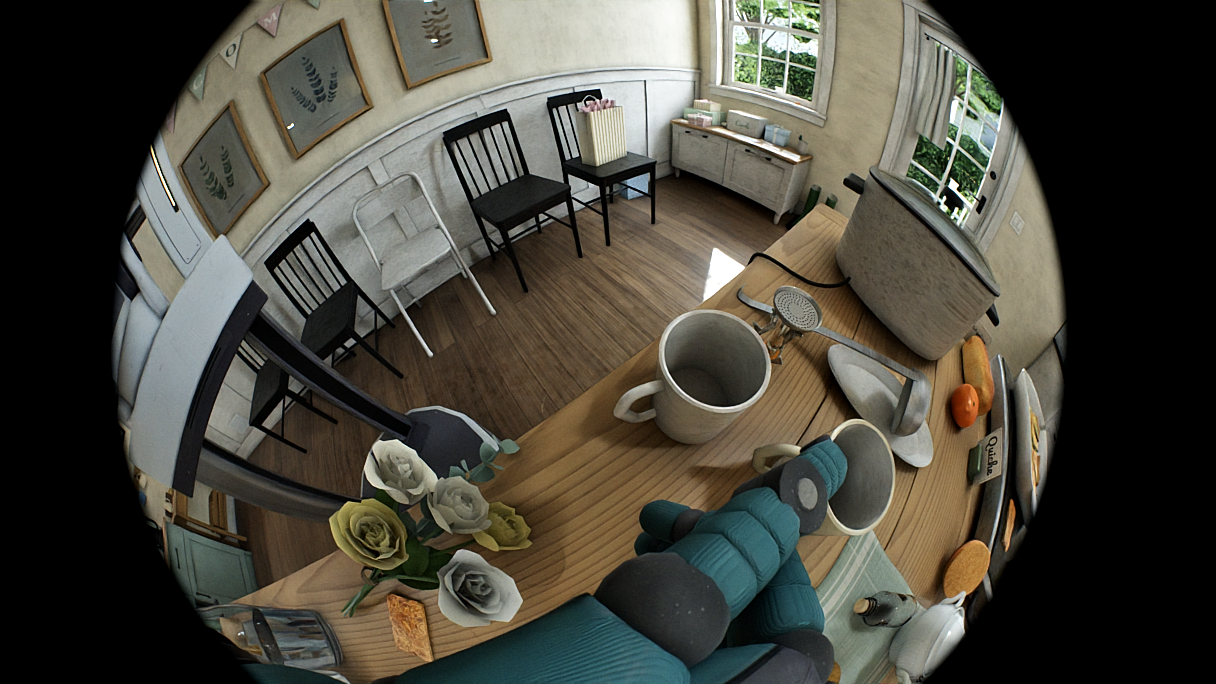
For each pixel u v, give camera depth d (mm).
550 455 238
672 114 1724
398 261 1055
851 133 891
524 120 1234
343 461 965
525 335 1284
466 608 88
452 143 1100
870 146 825
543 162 1504
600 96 1263
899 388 191
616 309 1308
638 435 239
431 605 150
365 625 116
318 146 629
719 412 150
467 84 906
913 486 129
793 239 379
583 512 205
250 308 237
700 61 1391
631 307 1305
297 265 881
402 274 980
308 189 714
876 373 215
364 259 1177
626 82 1340
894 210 168
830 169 1217
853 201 1197
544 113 1263
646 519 80
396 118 820
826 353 253
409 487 148
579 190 1813
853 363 233
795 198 1522
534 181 1307
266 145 396
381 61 548
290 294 855
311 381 421
